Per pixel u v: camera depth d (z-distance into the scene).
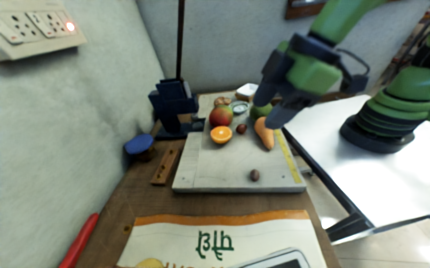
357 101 0.660
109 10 0.490
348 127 0.487
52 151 0.315
